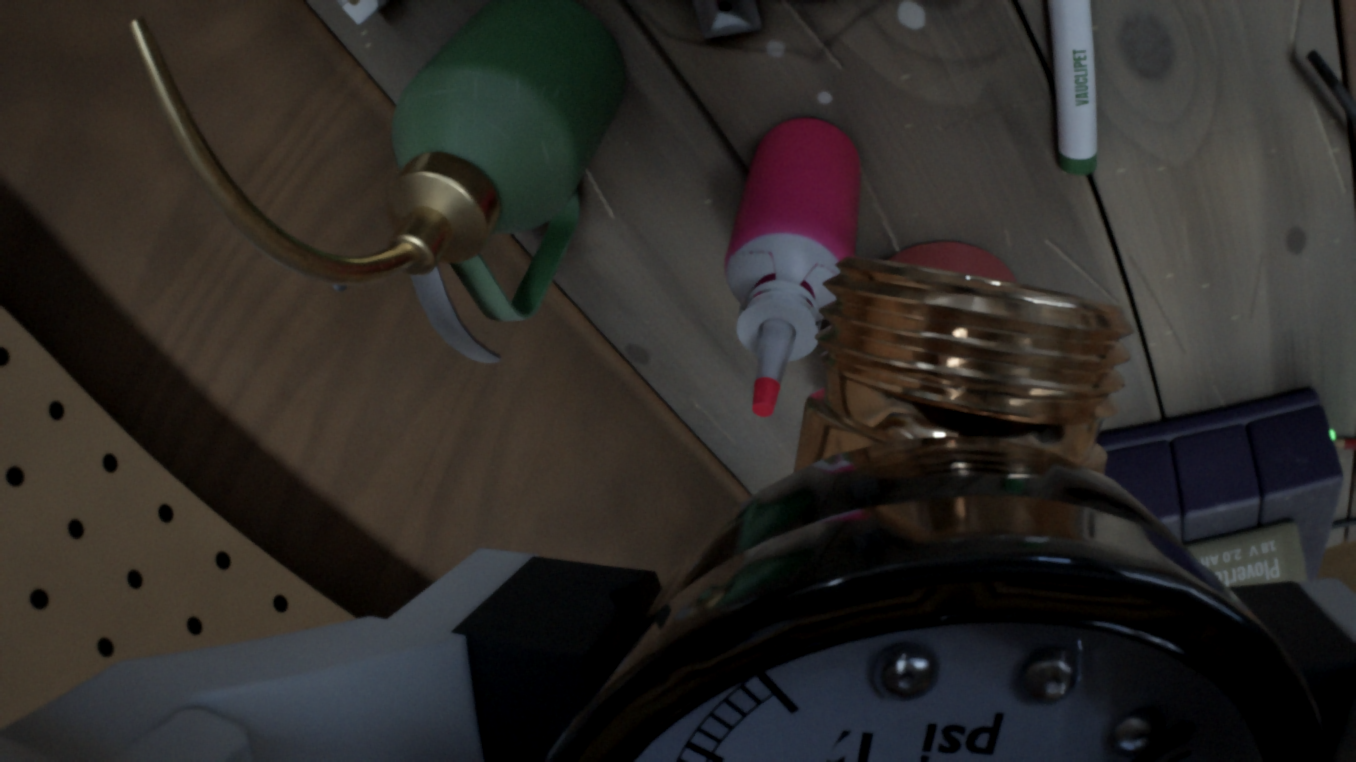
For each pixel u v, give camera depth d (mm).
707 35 312
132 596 192
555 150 283
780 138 325
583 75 297
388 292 341
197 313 259
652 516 454
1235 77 269
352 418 310
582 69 297
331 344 310
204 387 256
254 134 293
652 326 451
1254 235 321
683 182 376
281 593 241
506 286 405
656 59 331
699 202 383
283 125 307
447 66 269
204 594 216
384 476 317
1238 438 382
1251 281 340
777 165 311
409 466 329
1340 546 518
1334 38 239
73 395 190
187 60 265
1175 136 299
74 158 217
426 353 351
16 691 153
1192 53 269
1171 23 262
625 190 386
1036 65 295
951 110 320
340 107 336
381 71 355
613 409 451
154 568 202
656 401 486
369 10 293
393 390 331
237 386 268
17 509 165
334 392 306
